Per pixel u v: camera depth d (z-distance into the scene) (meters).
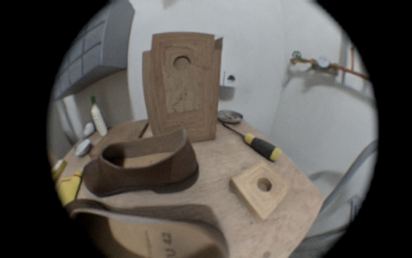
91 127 0.180
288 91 0.448
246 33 0.253
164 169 0.086
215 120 0.214
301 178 0.121
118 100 0.241
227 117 0.353
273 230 0.056
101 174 0.057
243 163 0.175
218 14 0.174
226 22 0.207
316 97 0.264
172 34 0.090
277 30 0.241
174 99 0.160
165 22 0.148
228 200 0.109
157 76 0.126
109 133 0.197
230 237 0.060
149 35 0.160
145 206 0.081
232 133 0.275
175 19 0.152
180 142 0.138
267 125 0.629
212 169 0.161
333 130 0.187
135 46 0.162
